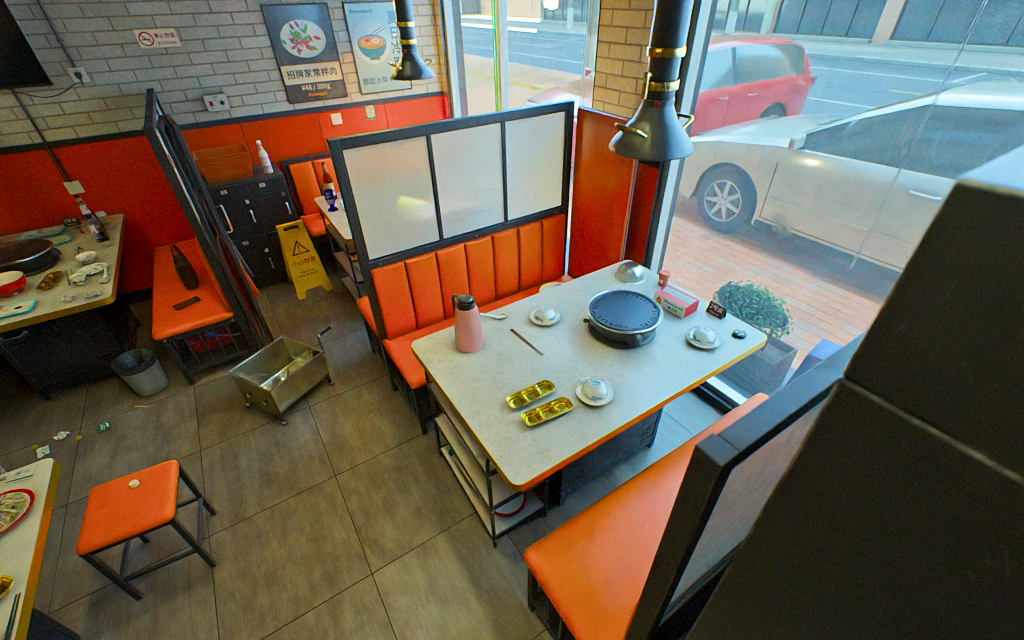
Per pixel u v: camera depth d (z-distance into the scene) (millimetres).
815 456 471
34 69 2778
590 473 2215
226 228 3488
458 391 1817
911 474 397
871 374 396
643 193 2612
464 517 2174
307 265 3699
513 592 1900
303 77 3611
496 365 1938
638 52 2313
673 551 755
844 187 3524
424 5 3831
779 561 566
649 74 1444
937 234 325
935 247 328
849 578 488
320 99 3749
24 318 2293
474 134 2299
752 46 5916
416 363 2396
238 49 3313
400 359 2439
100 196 3302
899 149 3233
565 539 1619
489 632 1783
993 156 2864
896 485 411
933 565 408
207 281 3130
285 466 2429
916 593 430
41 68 2792
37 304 2396
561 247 2990
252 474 2392
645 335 1973
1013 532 348
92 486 2352
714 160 4401
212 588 1936
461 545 2065
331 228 3550
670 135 1509
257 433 2615
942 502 383
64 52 2856
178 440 2585
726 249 4326
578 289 2413
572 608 1443
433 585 1928
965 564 385
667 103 1492
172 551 2068
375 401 2802
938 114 3073
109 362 3050
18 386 2973
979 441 346
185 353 3052
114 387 2948
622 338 1973
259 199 3512
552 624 1693
